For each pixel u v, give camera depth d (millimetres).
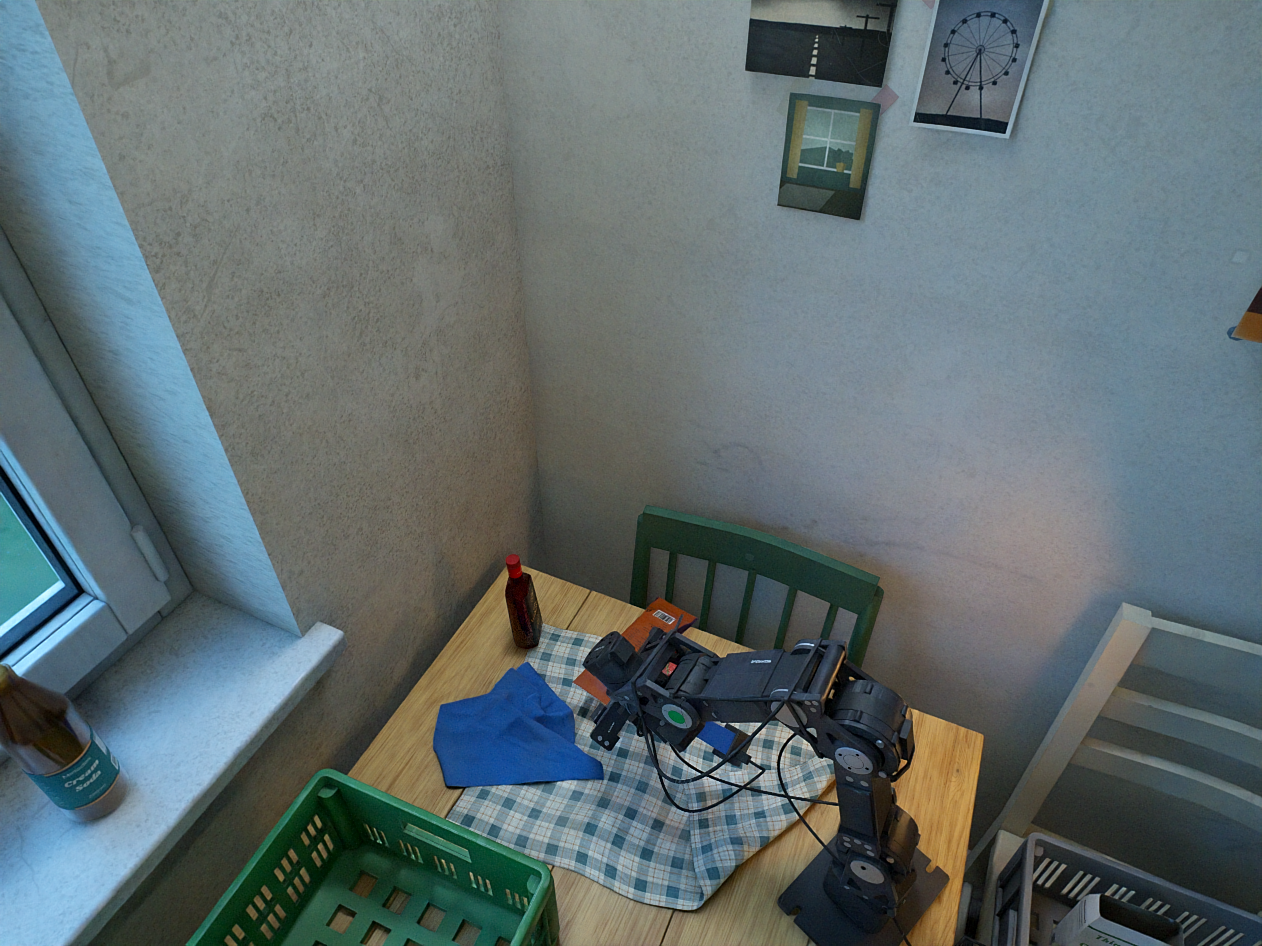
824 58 864
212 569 972
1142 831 1388
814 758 1119
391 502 1075
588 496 1463
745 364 1147
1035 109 815
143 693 924
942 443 1092
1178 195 808
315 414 892
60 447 792
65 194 646
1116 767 1197
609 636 980
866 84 861
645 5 911
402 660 1221
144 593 934
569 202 1107
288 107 742
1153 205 822
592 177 1069
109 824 813
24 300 744
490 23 978
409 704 1189
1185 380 912
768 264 1039
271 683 935
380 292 934
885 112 874
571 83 1003
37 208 674
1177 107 766
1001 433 1046
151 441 839
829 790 1099
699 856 1024
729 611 1493
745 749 1048
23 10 543
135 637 968
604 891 999
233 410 785
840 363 1083
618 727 1048
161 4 610
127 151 618
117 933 841
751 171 975
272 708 912
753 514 1318
